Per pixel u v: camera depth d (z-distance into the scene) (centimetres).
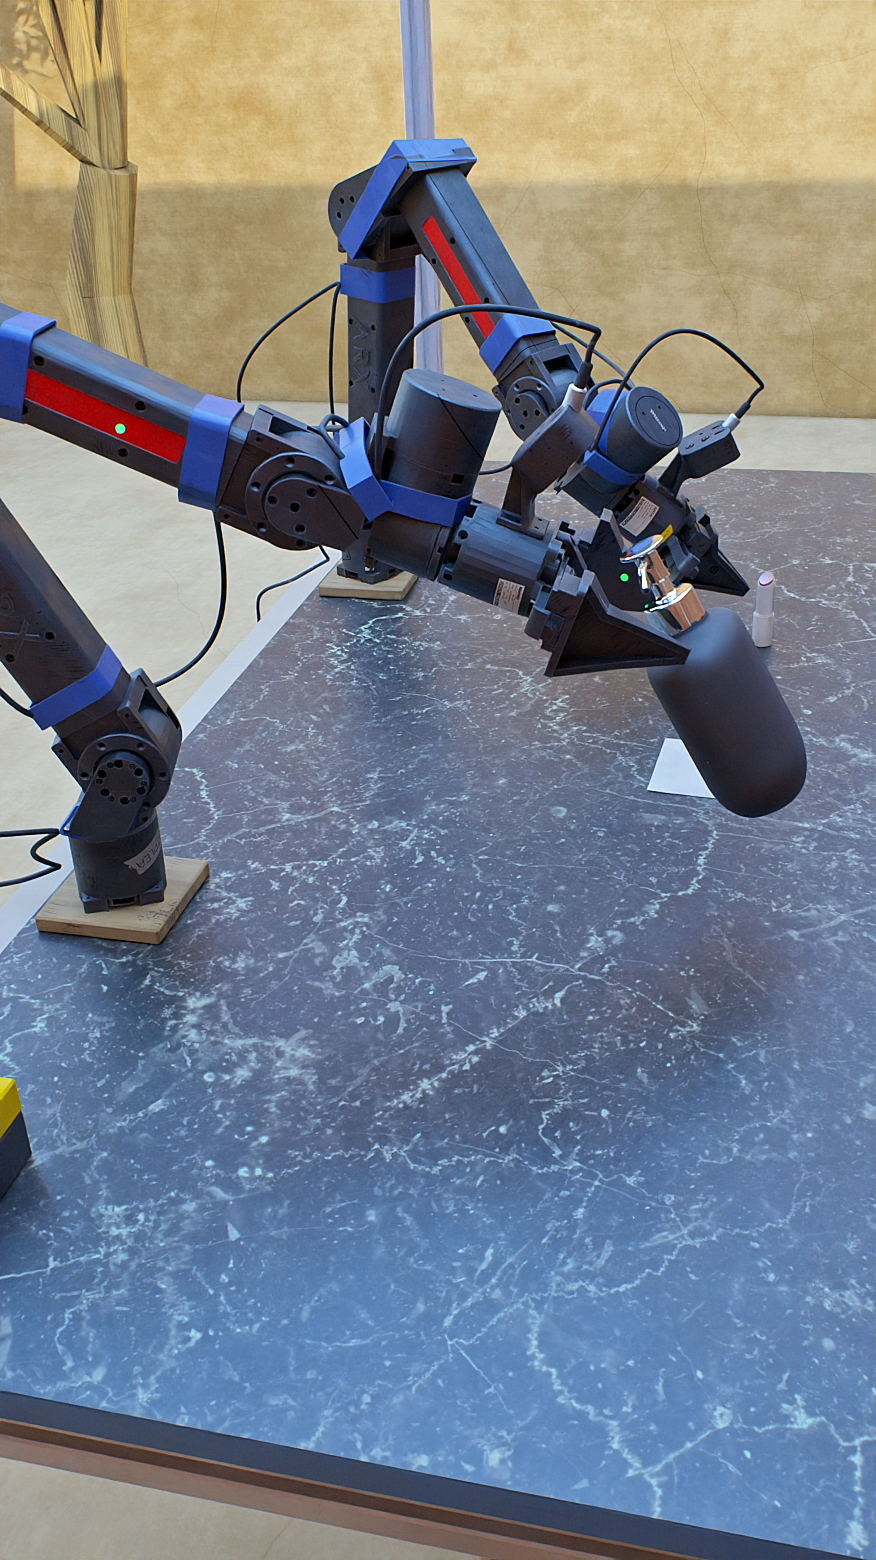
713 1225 73.3
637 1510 59.8
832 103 473.3
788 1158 77.2
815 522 166.2
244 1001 91.1
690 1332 67.6
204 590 392.5
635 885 101.1
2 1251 73.6
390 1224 74.2
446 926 97.6
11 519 89.7
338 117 515.5
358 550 149.8
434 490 85.2
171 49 519.4
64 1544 150.9
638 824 108.4
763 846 104.9
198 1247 73.3
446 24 492.1
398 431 84.6
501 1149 78.7
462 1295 70.0
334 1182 77.0
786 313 507.6
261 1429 63.9
